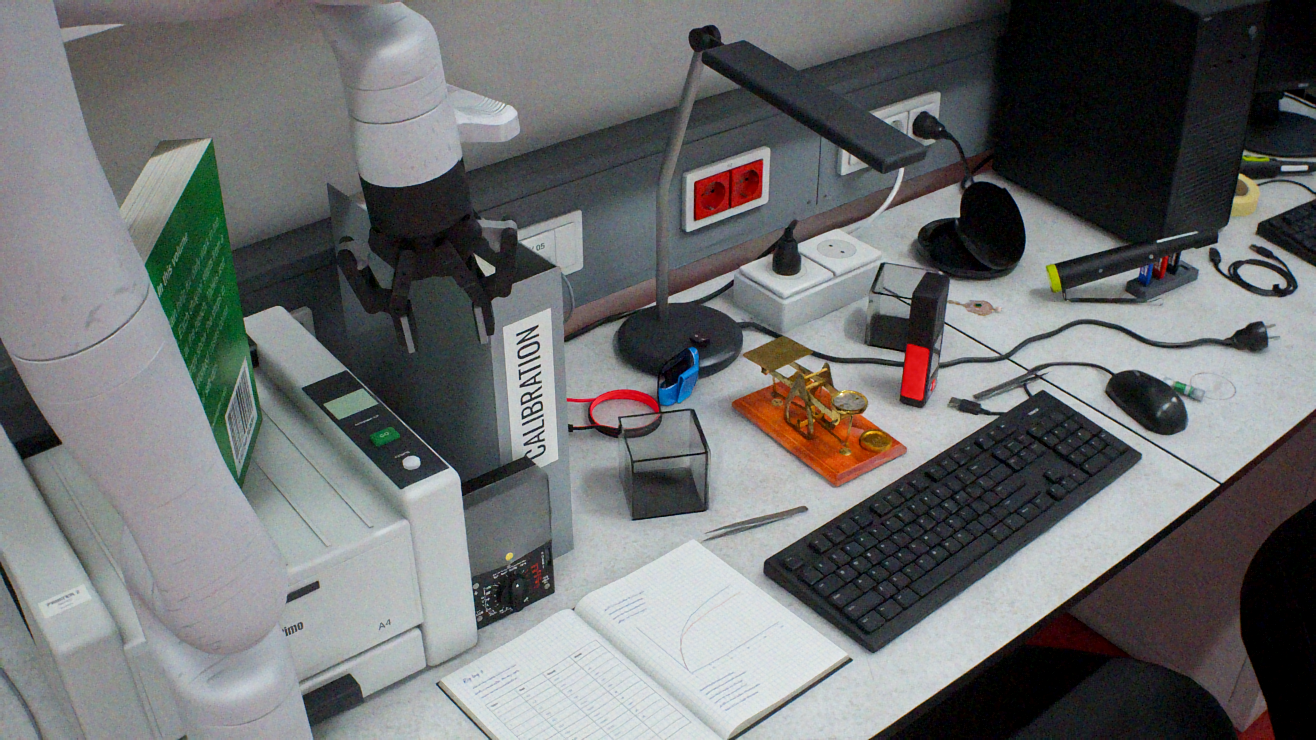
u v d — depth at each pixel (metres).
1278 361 1.622
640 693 1.172
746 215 1.774
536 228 1.557
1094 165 1.861
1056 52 1.846
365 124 0.904
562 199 1.567
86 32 0.870
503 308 1.144
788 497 1.411
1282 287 1.777
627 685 1.181
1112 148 1.822
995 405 1.545
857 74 1.798
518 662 1.208
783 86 1.312
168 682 0.909
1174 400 1.497
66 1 0.683
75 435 0.732
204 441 0.787
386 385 1.370
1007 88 1.950
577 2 1.535
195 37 1.265
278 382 1.256
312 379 1.227
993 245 1.759
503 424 1.205
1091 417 1.525
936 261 1.784
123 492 0.760
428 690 1.188
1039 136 1.930
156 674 1.005
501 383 1.181
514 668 1.202
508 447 1.222
